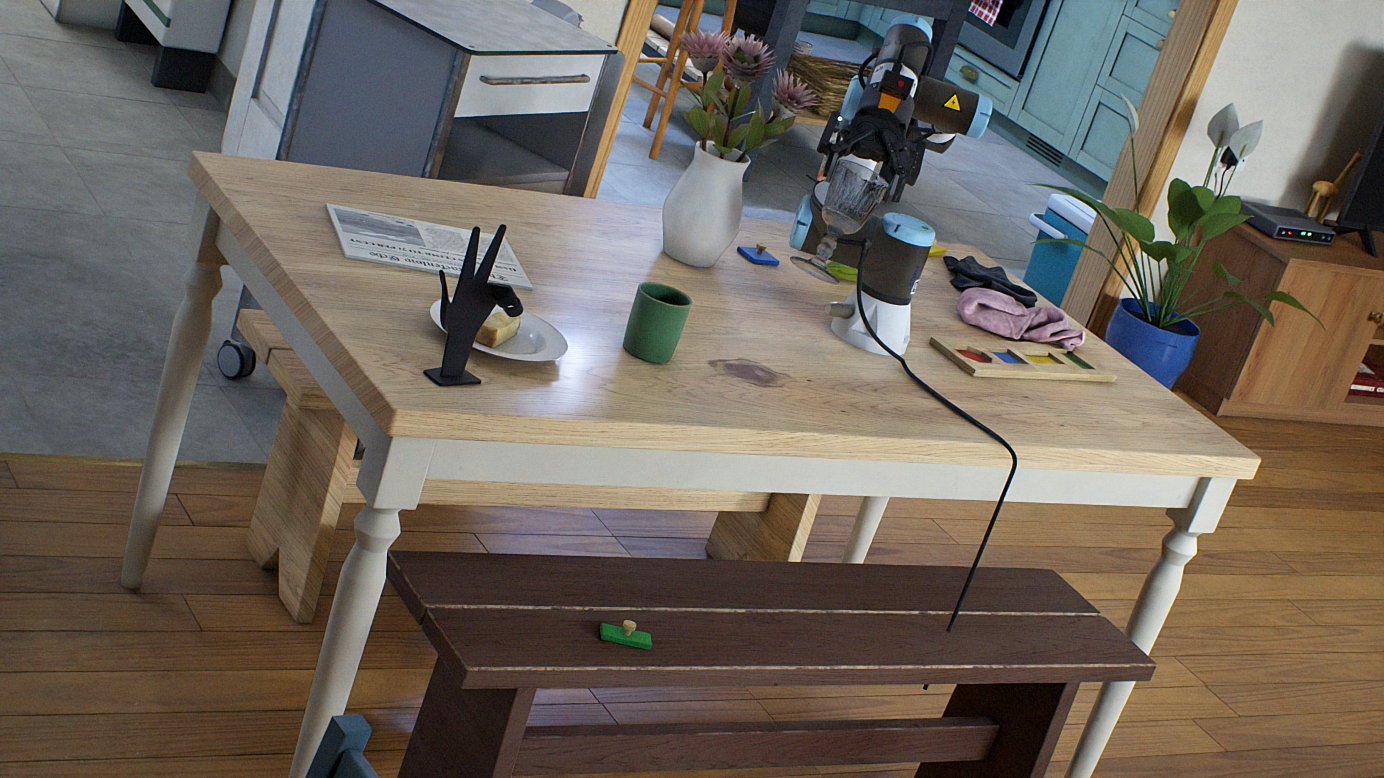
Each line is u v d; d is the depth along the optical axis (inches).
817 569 137.20
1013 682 134.19
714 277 143.17
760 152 293.17
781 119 142.07
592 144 179.08
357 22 164.93
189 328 137.03
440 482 153.46
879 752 139.70
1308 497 234.84
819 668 125.55
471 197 142.73
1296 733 179.87
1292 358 250.91
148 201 208.71
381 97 164.51
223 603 146.59
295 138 170.33
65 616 139.09
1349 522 231.65
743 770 147.80
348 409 117.43
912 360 140.36
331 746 72.06
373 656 146.43
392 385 111.84
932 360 141.58
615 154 271.23
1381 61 259.11
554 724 145.72
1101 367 149.68
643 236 146.35
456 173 166.46
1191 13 244.35
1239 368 247.92
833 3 371.19
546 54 164.92
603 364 123.35
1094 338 157.15
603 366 123.08
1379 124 250.46
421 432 110.76
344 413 117.82
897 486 131.22
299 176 136.21
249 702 136.81
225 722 134.00
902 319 139.59
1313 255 246.58
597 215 147.40
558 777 140.02
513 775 125.89
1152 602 147.99
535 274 133.25
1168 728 173.43
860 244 137.27
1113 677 138.52
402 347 116.70
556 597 123.28
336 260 125.21
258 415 174.12
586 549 170.59
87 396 167.86
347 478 144.37
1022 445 132.49
